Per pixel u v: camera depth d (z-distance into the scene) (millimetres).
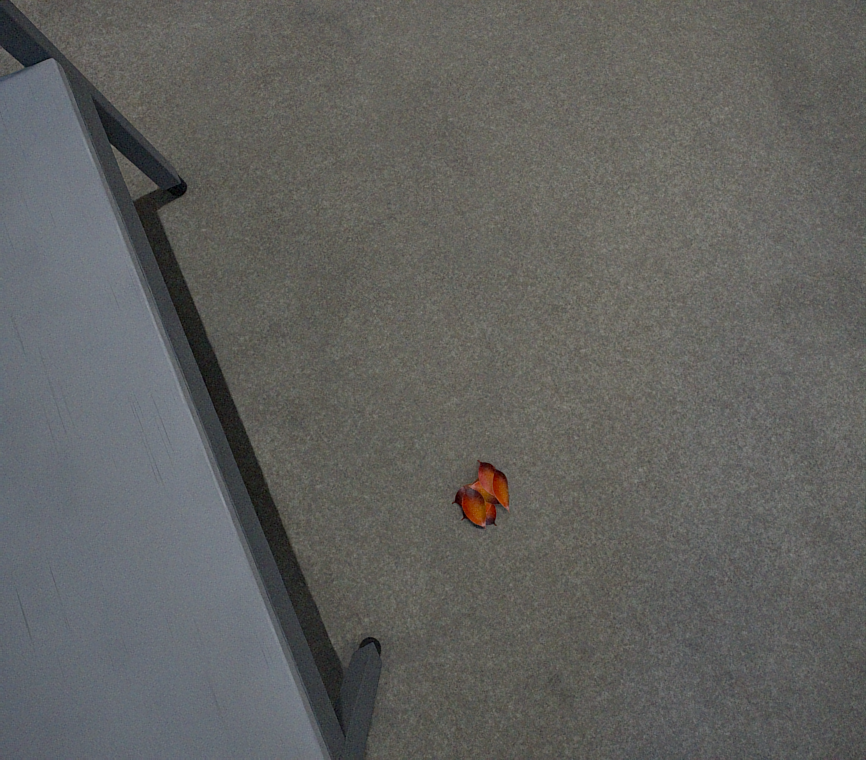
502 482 546
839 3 688
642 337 593
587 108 652
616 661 524
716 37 675
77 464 336
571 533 549
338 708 399
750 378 584
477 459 564
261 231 615
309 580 537
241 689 311
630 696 518
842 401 580
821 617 534
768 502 557
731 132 647
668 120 650
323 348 587
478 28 675
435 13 679
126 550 326
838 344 593
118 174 419
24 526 328
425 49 668
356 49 667
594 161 638
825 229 622
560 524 551
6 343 352
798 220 624
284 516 550
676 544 548
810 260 614
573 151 640
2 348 351
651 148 642
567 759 506
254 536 353
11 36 371
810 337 595
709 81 662
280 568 539
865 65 669
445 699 516
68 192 375
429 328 593
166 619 318
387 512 552
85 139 386
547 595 536
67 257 365
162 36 668
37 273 362
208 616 319
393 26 675
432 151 638
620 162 638
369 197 625
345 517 550
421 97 654
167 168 574
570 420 573
